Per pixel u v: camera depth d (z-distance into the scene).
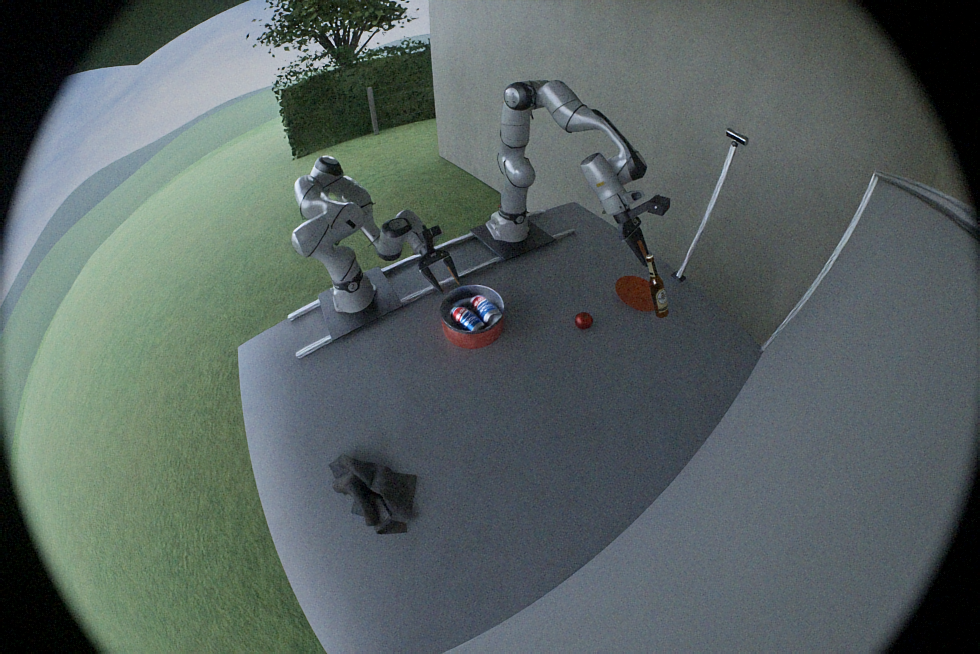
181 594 0.788
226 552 1.108
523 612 0.528
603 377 0.953
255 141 8.394
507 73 2.218
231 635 0.753
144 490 1.163
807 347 0.464
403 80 5.132
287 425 0.836
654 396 0.905
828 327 0.388
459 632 0.516
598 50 1.396
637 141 1.637
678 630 0.159
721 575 0.190
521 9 1.570
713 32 0.729
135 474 1.212
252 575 1.065
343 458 0.720
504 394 0.921
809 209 0.876
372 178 3.893
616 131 0.726
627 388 0.926
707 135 1.200
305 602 0.517
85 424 1.273
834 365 0.277
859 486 0.096
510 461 0.796
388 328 1.076
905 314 0.113
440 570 0.617
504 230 1.311
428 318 1.103
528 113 0.905
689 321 1.101
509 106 0.820
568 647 0.259
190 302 2.452
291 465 0.758
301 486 0.723
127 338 2.137
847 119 0.413
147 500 1.124
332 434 0.829
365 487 0.728
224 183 5.186
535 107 0.799
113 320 2.383
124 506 0.992
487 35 2.062
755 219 1.207
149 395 1.696
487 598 0.575
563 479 0.762
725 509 0.315
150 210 6.091
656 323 1.092
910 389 0.077
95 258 5.106
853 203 0.615
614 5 1.038
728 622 0.120
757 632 0.084
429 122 5.981
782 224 1.065
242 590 0.984
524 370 0.971
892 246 0.175
